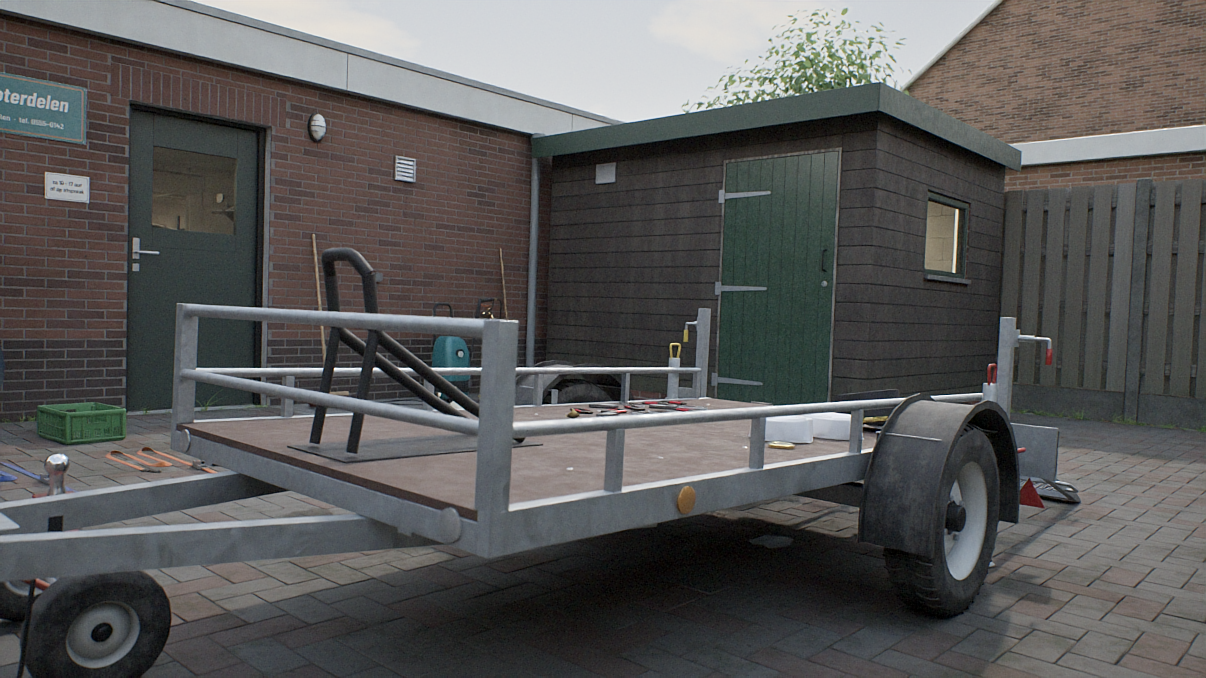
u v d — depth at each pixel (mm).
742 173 6616
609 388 3542
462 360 7031
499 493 1339
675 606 2349
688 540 3031
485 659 1951
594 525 1504
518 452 1966
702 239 6881
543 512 1411
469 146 7581
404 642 2037
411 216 7178
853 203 6000
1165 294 7053
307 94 6448
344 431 2163
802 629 2212
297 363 6505
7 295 5125
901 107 5888
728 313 6711
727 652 2045
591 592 2439
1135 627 2305
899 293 6276
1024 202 7801
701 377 3834
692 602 2382
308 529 1508
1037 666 2021
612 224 7540
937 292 6789
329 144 6601
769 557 2852
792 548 2969
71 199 5341
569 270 7904
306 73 6336
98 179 5450
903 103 5908
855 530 3253
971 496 2475
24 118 5138
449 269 7492
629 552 2853
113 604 1720
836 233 6082
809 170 6226
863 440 2546
